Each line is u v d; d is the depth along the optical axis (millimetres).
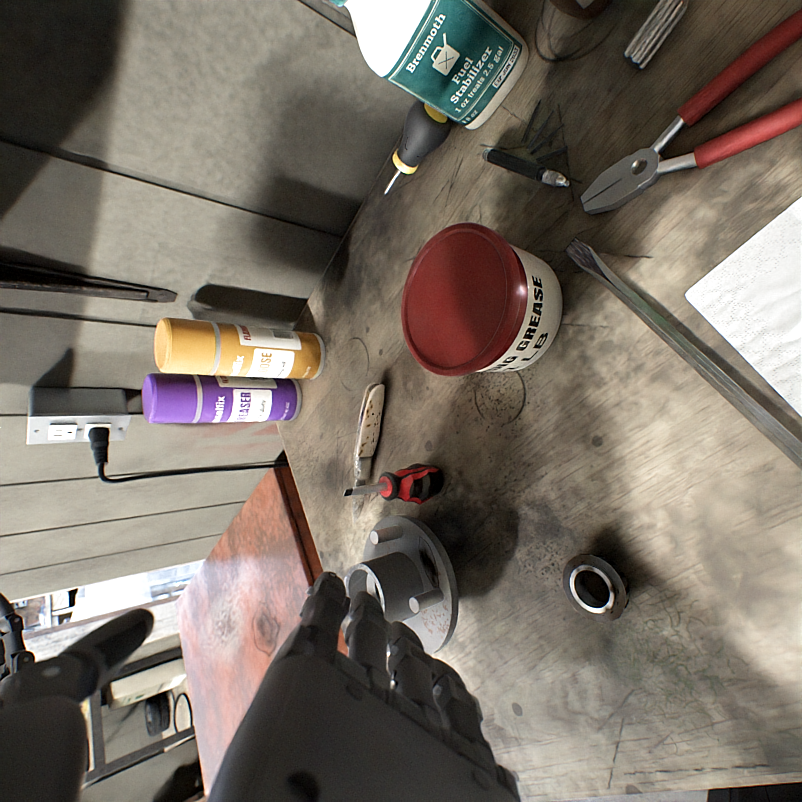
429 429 473
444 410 457
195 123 426
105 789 3083
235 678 945
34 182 414
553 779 365
